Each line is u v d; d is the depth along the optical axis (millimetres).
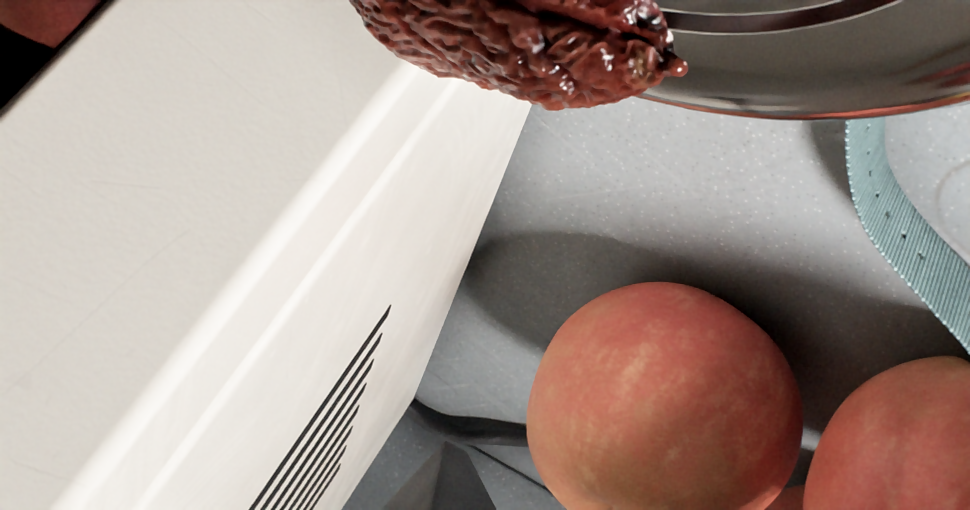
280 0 211
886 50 152
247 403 232
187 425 199
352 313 285
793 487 470
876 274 385
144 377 178
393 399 478
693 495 389
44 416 173
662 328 396
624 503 396
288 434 295
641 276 442
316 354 271
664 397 385
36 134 192
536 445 415
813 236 386
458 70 153
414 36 153
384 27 155
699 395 386
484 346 530
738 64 165
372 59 210
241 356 207
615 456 389
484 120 309
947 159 339
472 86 268
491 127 326
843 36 154
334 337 280
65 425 173
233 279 187
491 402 563
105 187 190
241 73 204
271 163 197
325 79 206
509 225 458
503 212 454
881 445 359
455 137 283
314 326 252
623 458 388
